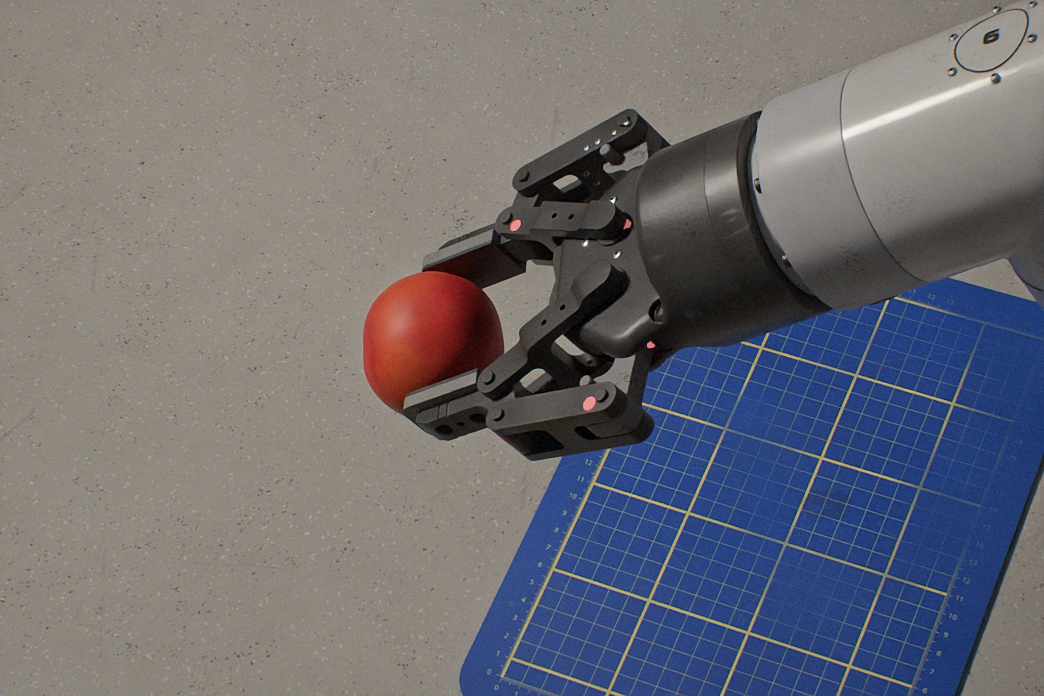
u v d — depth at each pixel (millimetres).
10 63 1485
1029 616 1223
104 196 1423
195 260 1392
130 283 1388
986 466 1267
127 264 1396
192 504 1306
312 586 1273
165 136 1443
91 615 1277
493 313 1012
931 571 1238
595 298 953
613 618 1243
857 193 882
